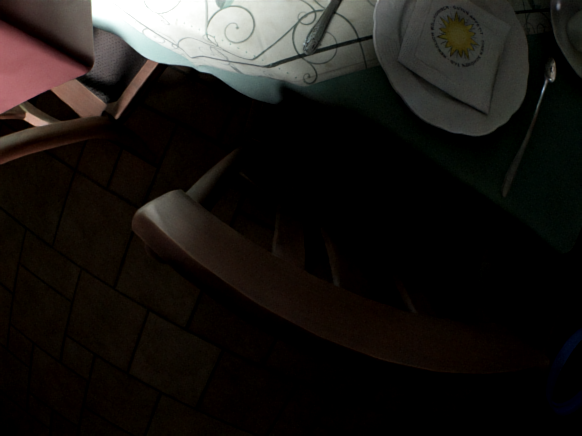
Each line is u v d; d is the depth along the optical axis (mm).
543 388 527
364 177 690
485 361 288
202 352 1187
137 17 393
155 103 1079
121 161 1090
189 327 1172
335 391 1245
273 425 1246
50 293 1116
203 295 1163
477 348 305
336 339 257
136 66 631
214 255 262
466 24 381
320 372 1230
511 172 413
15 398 1149
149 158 1025
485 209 473
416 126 401
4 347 1121
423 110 379
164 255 247
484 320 390
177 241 248
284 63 380
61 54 92
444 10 378
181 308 1162
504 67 391
